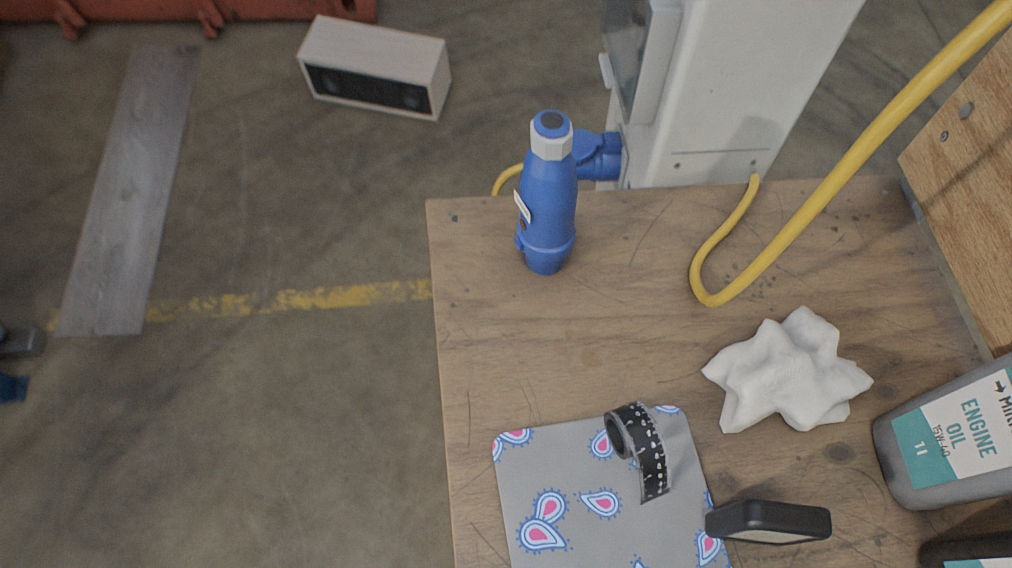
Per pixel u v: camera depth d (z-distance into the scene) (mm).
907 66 1981
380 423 1283
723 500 413
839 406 424
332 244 1454
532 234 416
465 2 1868
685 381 447
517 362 438
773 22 497
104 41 1638
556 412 426
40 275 1336
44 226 1387
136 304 1330
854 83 1916
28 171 1443
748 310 480
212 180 1491
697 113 585
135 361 1280
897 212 542
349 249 1453
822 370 412
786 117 610
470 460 404
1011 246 434
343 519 1194
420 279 1441
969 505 432
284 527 1176
